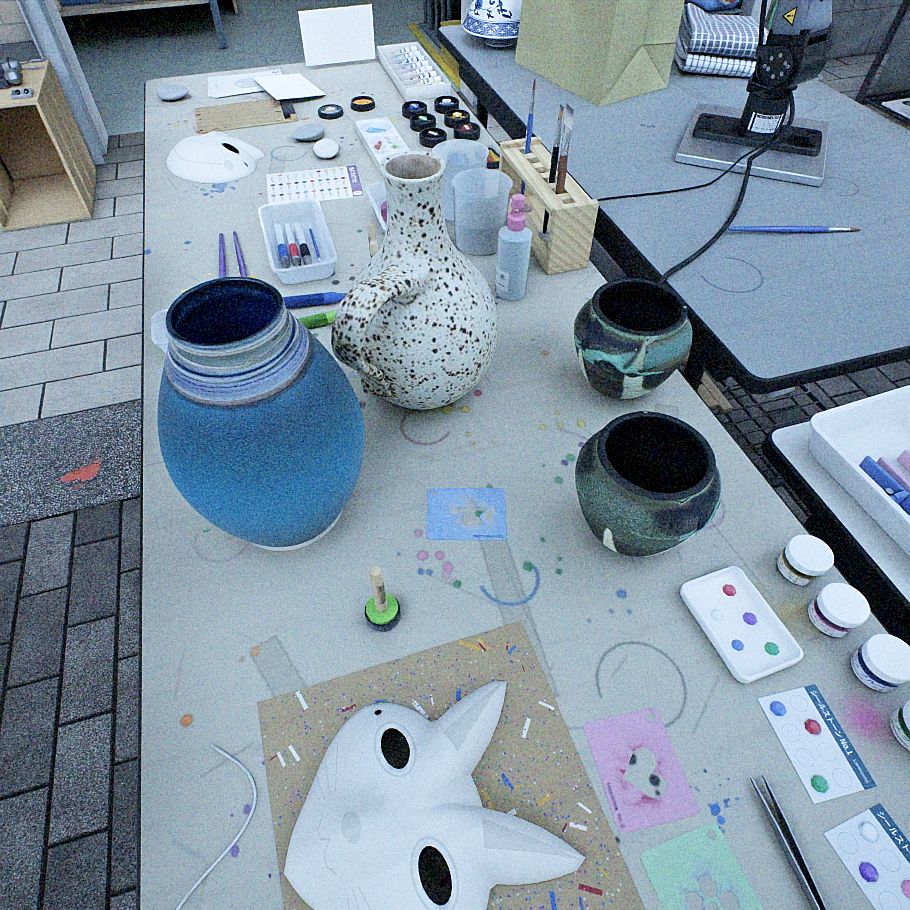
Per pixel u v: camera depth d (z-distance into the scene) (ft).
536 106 3.699
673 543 1.688
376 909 1.279
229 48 11.362
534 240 2.957
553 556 1.899
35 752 3.723
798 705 1.610
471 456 2.153
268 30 11.980
